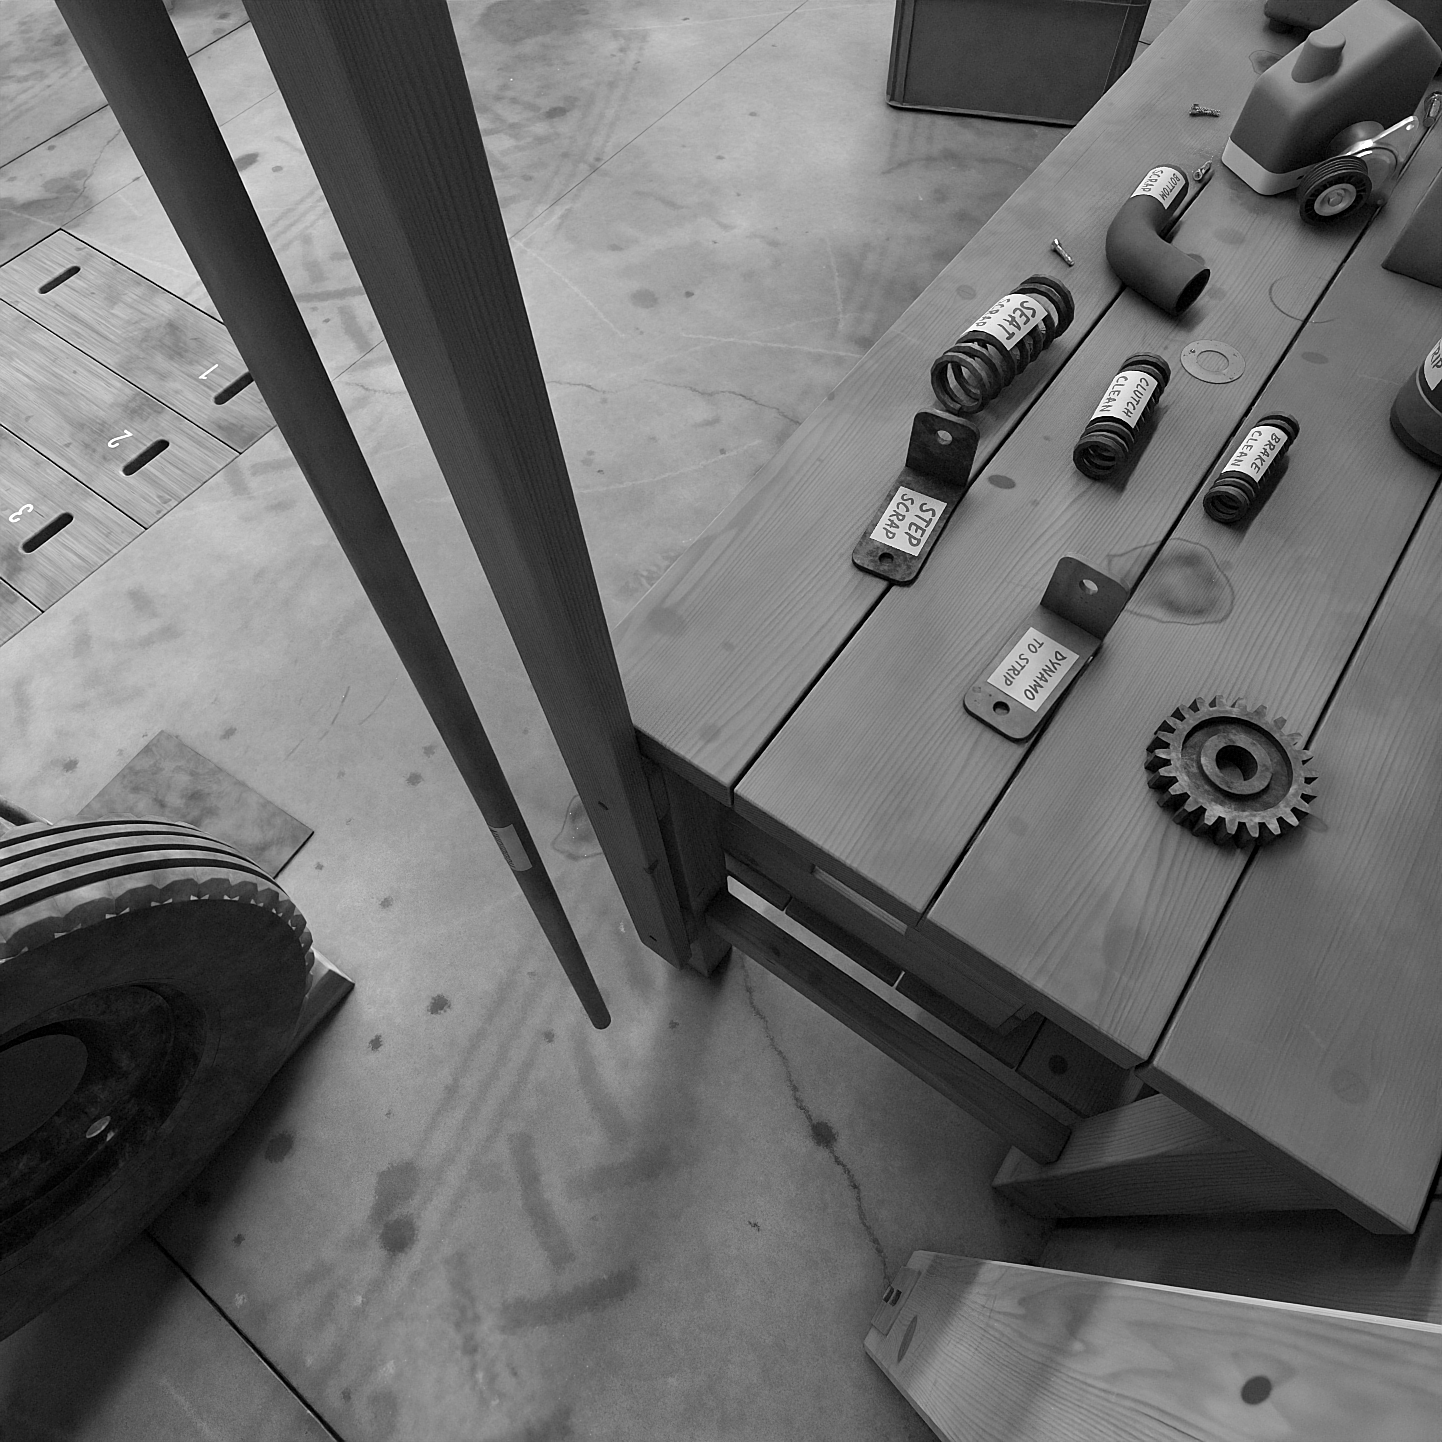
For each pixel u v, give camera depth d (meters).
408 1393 1.231
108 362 2.193
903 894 0.639
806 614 0.750
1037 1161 1.098
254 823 1.617
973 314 0.907
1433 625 0.723
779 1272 1.279
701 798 0.936
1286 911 0.624
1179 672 0.712
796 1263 1.284
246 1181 1.358
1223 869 0.639
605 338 2.166
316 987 1.392
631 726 0.694
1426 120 1.012
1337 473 0.797
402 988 1.480
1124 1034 0.591
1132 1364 0.467
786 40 2.732
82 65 2.814
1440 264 0.884
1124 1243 1.015
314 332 2.214
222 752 1.692
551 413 0.428
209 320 2.249
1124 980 0.607
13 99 2.740
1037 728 0.695
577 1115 1.383
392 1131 1.382
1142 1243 0.968
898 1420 1.198
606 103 2.615
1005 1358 0.655
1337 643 0.719
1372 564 0.752
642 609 0.758
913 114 2.535
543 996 1.466
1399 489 0.787
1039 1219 1.297
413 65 0.286
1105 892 0.635
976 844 0.654
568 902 1.536
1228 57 1.095
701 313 2.194
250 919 1.130
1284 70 0.917
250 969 1.182
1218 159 1.006
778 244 2.301
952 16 2.337
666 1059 1.415
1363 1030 0.587
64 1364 1.261
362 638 1.798
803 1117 1.370
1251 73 1.078
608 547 1.879
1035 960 0.615
